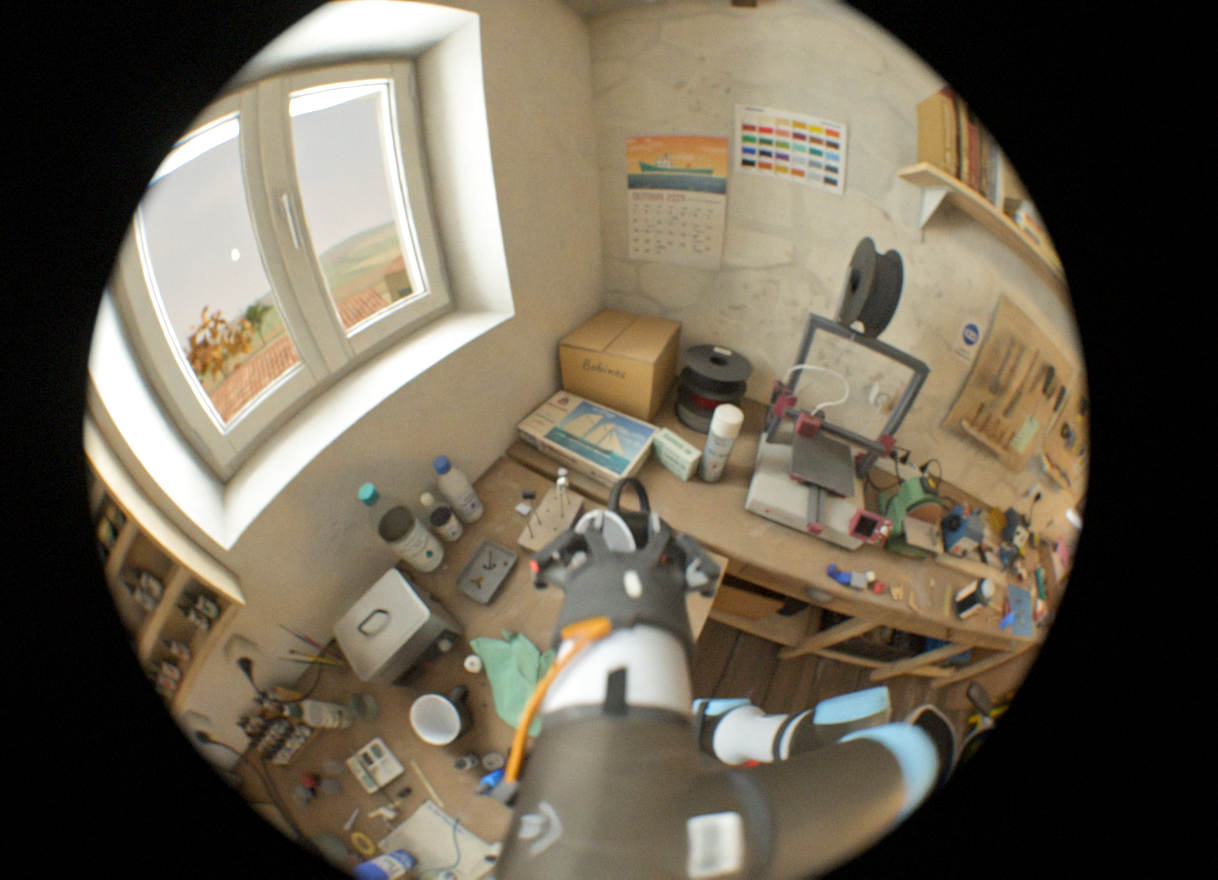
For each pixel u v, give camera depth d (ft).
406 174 1.470
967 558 1.114
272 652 0.894
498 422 2.574
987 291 0.728
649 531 0.888
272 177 0.636
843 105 0.732
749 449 2.593
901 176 0.818
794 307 2.271
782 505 1.899
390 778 0.691
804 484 2.003
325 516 1.335
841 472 1.843
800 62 0.624
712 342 3.030
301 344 1.393
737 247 2.233
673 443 2.382
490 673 1.355
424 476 2.013
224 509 0.902
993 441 1.134
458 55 0.789
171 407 0.577
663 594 0.433
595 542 0.704
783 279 2.179
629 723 0.214
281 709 0.649
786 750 0.432
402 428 1.733
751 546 1.905
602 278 3.210
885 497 1.872
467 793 0.756
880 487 2.049
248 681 0.623
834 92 0.684
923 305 1.373
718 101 1.326
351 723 0.936
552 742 0.206
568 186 2.134
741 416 1.965
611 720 0.219
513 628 1.619
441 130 1.334
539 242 2.175
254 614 0.829
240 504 0.944
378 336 1.939
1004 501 1.147
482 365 2.188
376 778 0.660
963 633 0.811
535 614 1.691
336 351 1.636
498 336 2.222
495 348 2.242
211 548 0.621
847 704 0.372
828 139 1.057
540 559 0.644
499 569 1.923
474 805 0.696
